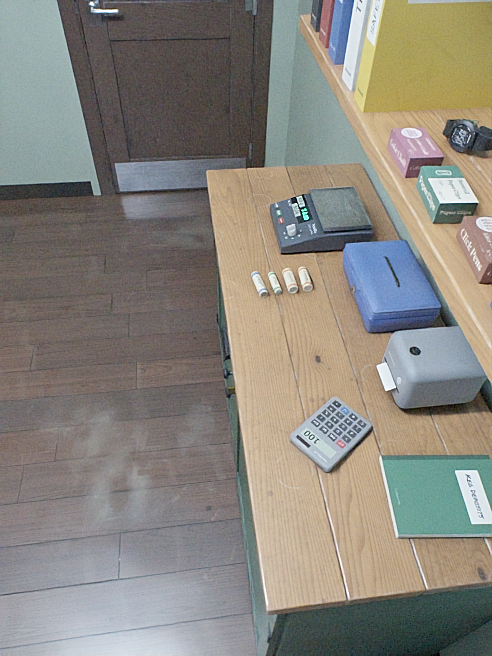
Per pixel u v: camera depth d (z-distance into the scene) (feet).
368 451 3.256
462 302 2.058
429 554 2.844
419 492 3.033
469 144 2.747
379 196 5.329
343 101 3.330
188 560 5.588
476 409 3.488
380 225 4.845
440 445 3.298
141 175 9.936
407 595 2.765
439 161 2.583
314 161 7.826
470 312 2.010
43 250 8.987
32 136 9.100
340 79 3.430
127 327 7.829
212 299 8.275
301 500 3.031
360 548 2.855
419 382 3.165
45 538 5.712
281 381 3.606
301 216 4.625
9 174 9.585
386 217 4.932
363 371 3.682
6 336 7.655
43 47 8.065
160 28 8.069
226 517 5.911
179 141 9.560
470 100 3.147
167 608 5.273
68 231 9.359
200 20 8.056
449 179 2.425
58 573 5.474
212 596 5.356
